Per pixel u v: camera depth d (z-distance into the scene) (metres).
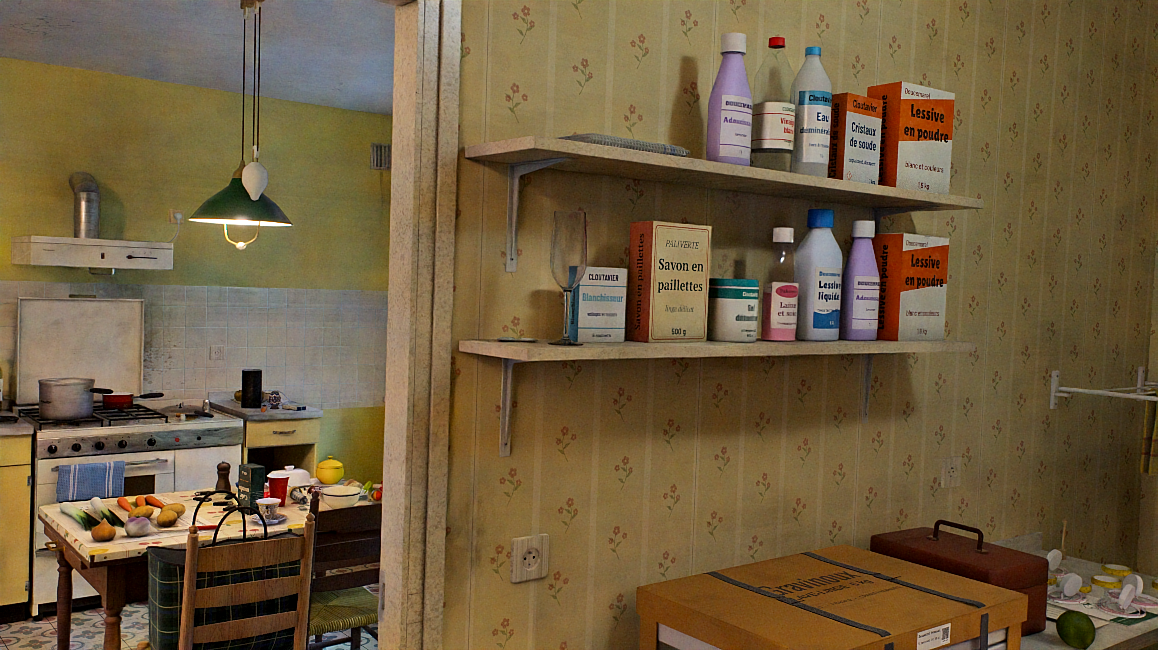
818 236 2.068
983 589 1.985
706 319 1.883
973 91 2.591
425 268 1.644
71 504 3.454
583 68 1.818
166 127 5.304
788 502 2.241
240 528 3.329
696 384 2.042
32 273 4.965
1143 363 3.278
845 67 2.272
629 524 1.952
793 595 1.893
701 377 2.050
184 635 2.785
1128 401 3.230
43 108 4.954
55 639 4.356
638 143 1.684
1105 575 2.673
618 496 1.931
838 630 1.709
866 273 2.141
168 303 5.361
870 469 2.419
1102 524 3.169
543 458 1.815
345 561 3.530
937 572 2.092
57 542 3.302
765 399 2.174
